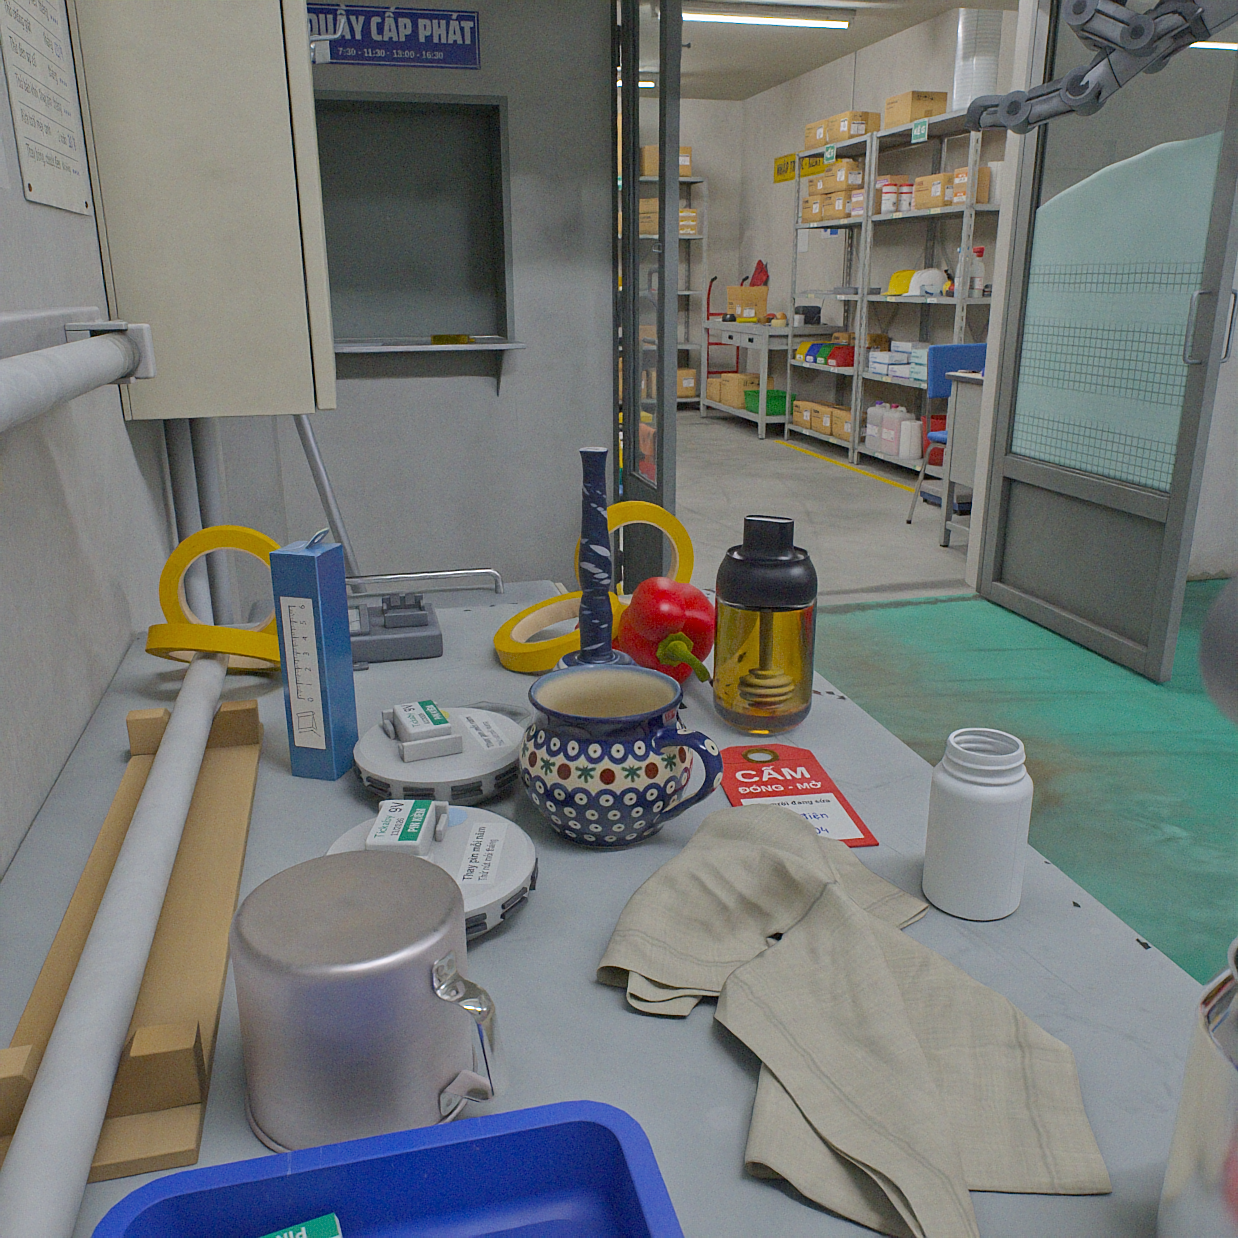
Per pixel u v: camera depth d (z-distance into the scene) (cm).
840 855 57.5
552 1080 42.8
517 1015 46.6
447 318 348.1
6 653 62.1
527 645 86.4
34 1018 45.4
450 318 348.3
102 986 41.9
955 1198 35.2
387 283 340.6
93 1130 36.0
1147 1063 43.5
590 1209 36.2
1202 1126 31.0
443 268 343.4
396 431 334.1
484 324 351.4
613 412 348.9
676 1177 38.2
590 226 330.5
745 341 811.6
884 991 45.3
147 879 49.7
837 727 76.2
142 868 50.3
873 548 476.4
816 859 50.4
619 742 57.5
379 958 37.3
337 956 37.3
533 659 85.3
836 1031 43.9
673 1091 42.2
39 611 69.1
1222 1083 30.1
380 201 333.3
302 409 103.1
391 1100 38.6
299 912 39.9
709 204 967.5
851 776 68.7
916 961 47.6
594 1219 35.9
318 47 136.2
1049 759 267.7
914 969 47.4
